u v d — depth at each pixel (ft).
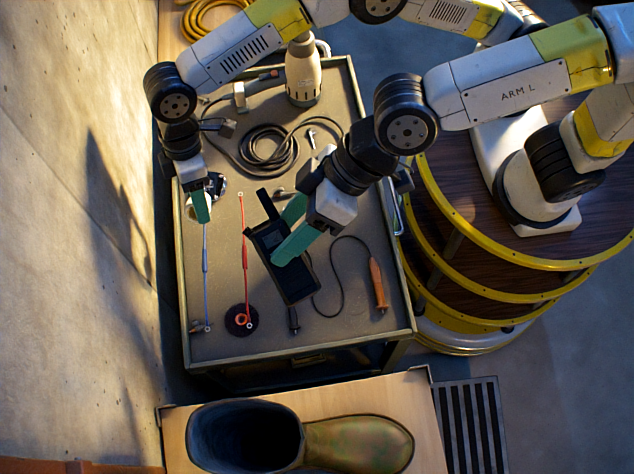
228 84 4.171
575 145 2.602
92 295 2.333
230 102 4.098
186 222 3.690
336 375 4.448
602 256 3.422
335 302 3.453
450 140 3.789
